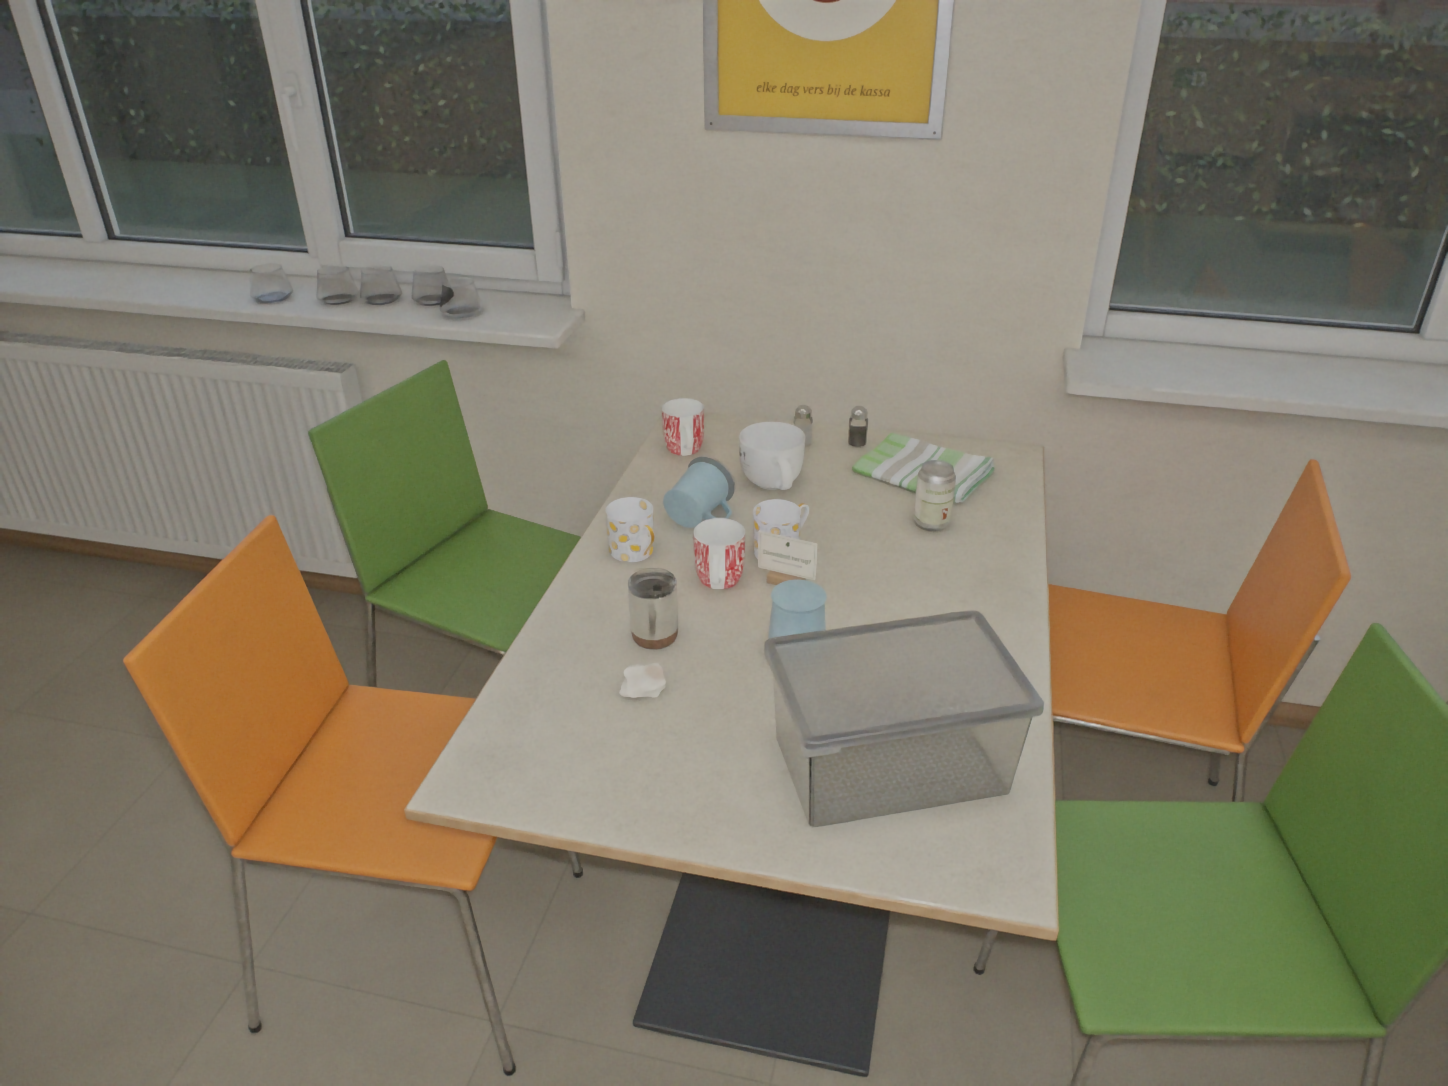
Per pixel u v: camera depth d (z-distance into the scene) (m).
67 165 2.615
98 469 2.891
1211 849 1.640
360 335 2.586
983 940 2.046
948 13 1.914
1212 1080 1.803
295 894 2.151
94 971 2.001
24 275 2.658
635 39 2.078
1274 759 2.448
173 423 2.741
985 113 2.000
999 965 1.999
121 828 2.302
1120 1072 1.818
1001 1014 1.914
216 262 2.661
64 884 2.174
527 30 2.168
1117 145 2.042
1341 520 2.248
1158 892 1.572
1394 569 2.277
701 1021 1.889
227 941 2.057
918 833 1.313
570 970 1.999
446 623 2.148
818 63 2.014
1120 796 2.357
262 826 1.696
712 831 1.318
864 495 2.011
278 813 1.720
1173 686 1.964
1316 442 2.175
